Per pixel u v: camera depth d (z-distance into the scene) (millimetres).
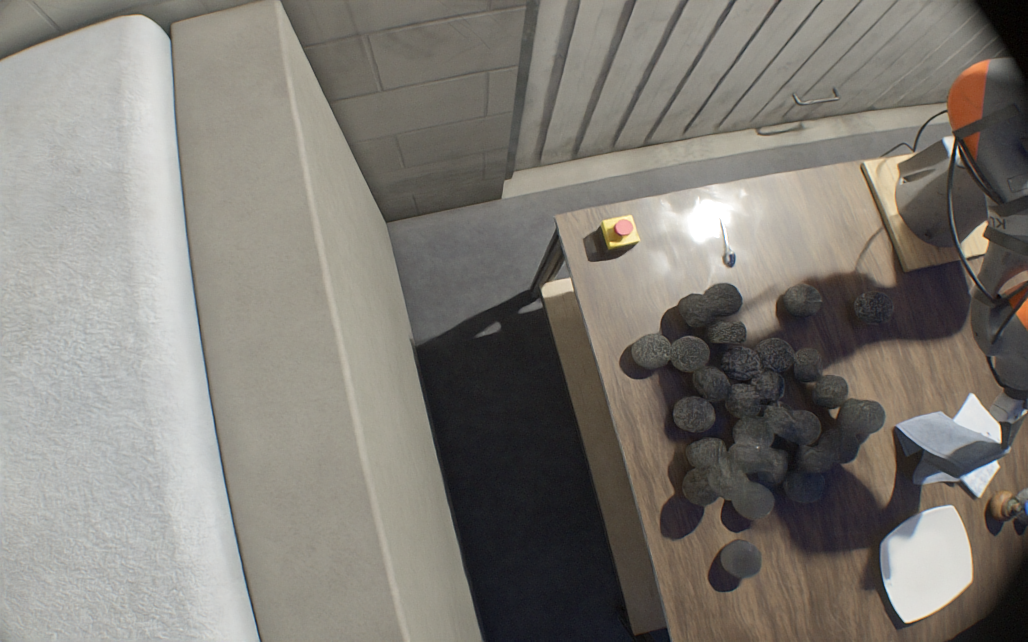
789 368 1143
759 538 1072
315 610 656
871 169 1220
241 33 826
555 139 1803
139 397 641
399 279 1927
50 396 641
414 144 1458
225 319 732
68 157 709
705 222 1210
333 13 918
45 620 584
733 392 1072
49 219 690
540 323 1899
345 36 986
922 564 1046
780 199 1222
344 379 715
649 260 1193
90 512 613
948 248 1180
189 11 825
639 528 1535
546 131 1742
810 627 1032
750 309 1169
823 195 1224
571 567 1736
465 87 1244
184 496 626
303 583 663
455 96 1273
